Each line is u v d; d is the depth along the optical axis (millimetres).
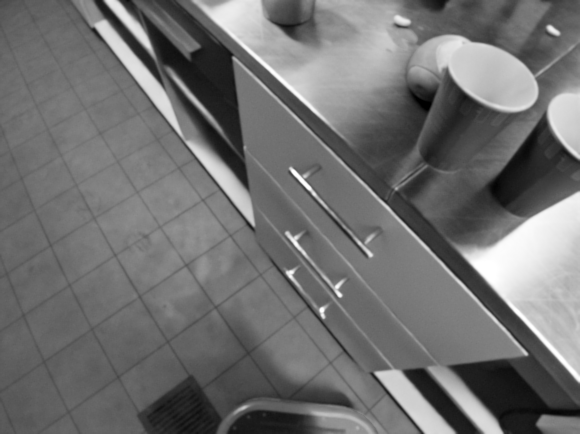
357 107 437
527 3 602
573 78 506
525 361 388
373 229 479
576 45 555
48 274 1216
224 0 530
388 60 484
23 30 1848
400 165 400
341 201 510
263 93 513
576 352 312
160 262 1268
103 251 1272
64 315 1155
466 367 694
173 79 1025
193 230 1334
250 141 683
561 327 323
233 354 1141
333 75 461
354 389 1113
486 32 539
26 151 1455
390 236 452
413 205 377
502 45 526
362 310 718
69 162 1441
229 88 612
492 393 671
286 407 903
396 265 483
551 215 383
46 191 1371
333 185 502
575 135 330
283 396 1091
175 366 1111
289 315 1211
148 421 1026
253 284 1254
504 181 365
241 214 1377
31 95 1609
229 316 1197
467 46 321
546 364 329
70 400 1034
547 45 541
